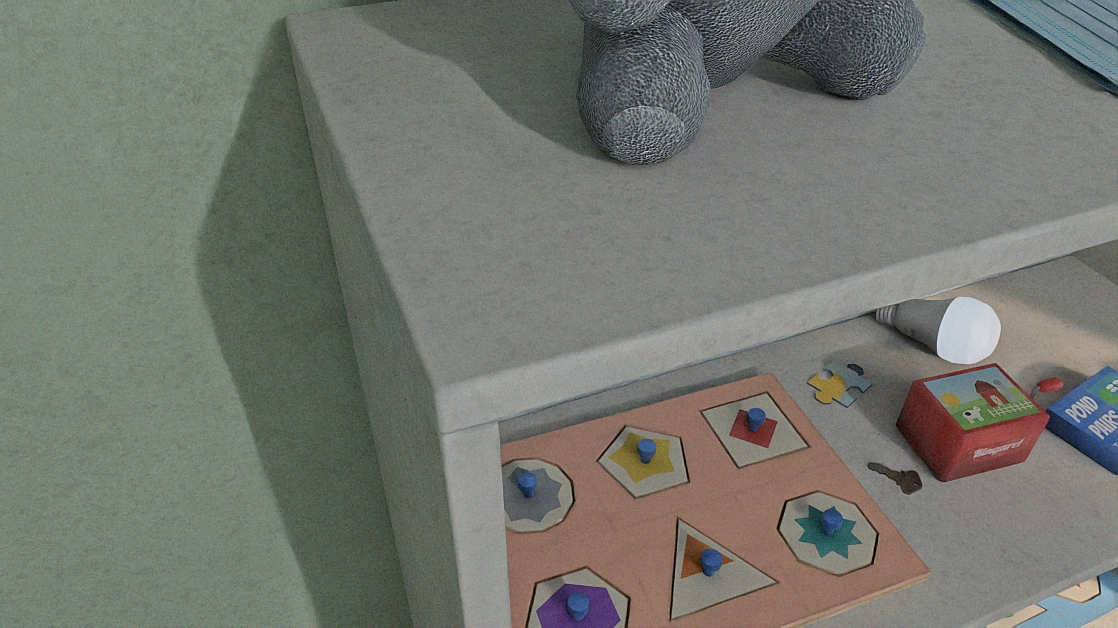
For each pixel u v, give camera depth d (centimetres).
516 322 24.1
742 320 24.8
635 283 25.5
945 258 27.0
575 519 59.2
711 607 53.9
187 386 57.2
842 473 62.5
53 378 52.8
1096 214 28.9
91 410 55.4
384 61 38.3
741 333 25.2
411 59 38.5
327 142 35.3
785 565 56.4
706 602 54.2
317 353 59.7
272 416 61.7
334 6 45.5
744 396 68.7
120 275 50.3
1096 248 83.7
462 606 28.8
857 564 56.5
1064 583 57.0
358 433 66.3
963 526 60.2
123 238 49.0
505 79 36.9
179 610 71.0
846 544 57.7
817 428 67.5
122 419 56.8
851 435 66.9
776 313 25.2
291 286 55.4
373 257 28.2
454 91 35.9
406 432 33.0
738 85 36.6
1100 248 83.3
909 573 56.0
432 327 23.9
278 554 71.5
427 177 30.3
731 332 24.9
